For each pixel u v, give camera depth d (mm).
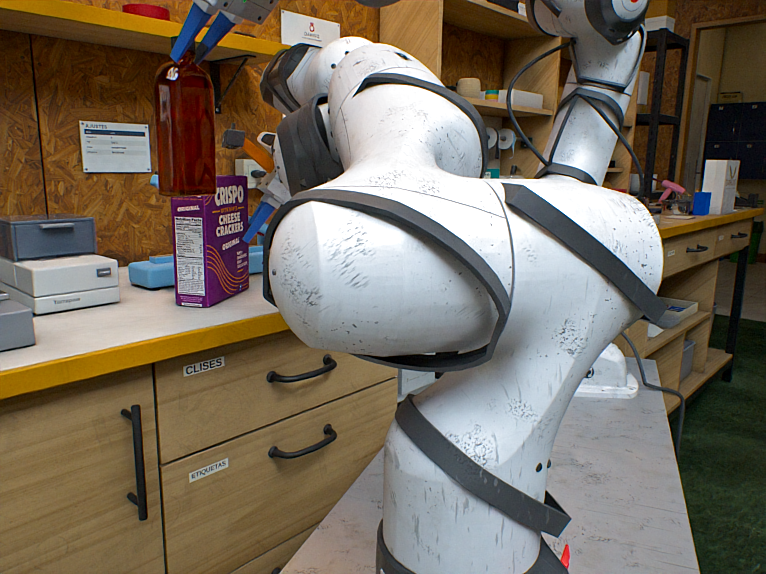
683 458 2263
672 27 3377
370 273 315
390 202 323
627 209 372
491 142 2122
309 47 823
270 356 1015
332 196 328
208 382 931
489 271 323
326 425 1137
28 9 986
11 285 978
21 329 761
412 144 388
